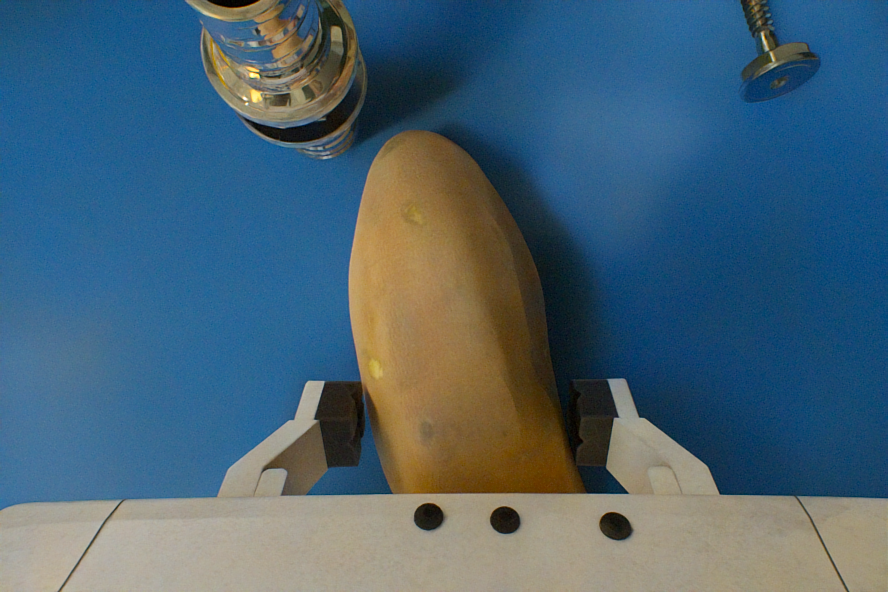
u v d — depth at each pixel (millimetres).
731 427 211
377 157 191
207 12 130
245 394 211
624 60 221
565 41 221
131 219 215
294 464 156
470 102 219
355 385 171
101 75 219
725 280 215
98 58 220
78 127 218
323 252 215
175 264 214
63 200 216
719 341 213
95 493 208
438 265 162
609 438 164
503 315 164
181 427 210
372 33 221
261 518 125
